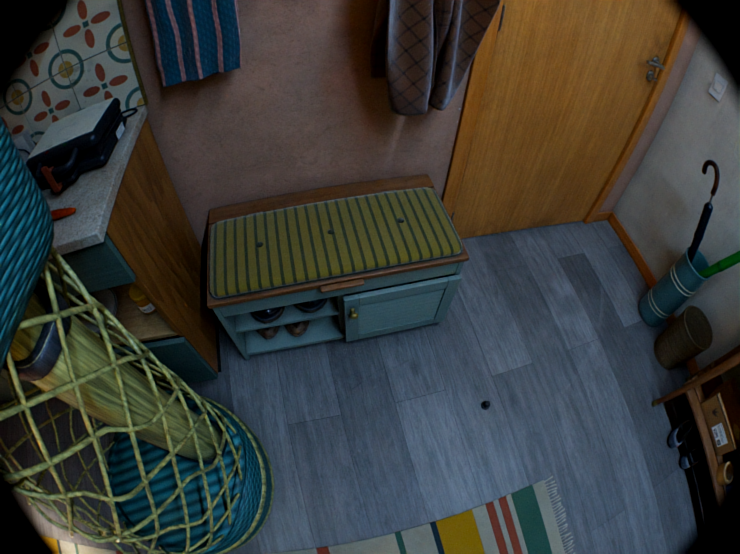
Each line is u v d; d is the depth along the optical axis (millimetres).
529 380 1323
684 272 1171
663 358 1315
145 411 561
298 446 1170
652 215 1488
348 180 1236
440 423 1233
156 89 760
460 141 1176
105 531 480
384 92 977
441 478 1122
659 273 1507
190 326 1016
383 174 1250
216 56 686
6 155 186
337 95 952
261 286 983
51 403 1125
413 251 1055
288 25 737
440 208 1155
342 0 710
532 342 1413
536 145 1276
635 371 1333
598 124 1223
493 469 1136
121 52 622
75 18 477
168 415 645
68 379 366
